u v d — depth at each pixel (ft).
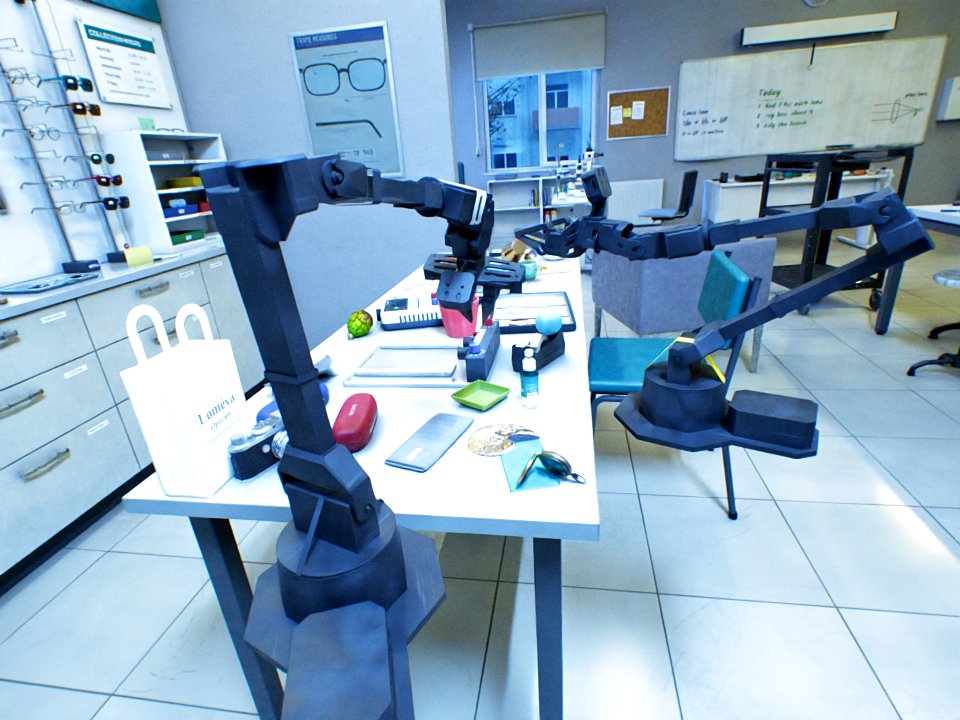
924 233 1.887
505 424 2.838
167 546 5.804
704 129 22.100
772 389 8.364
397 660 1.543
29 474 5.260
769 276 8.322
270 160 1.181
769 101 21.320
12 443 5.187
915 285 13.223
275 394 1.518
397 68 8.437
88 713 4.032
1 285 6.186
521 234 2.882
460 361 3.775
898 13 19.591
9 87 6.120
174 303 7.308
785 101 21.229
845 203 2.017
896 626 4.250
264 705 3.260
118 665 4.415
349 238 9.709
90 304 6.030
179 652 4.493
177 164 8.565
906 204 21.985
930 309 11.437
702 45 20.999
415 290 5.851
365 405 2.955
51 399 5.577
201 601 5.016
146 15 8.224
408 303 4.842
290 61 8.667
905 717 3.592
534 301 5.208
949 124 20.662
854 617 4.355
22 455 5.282
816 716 3.638
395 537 1.737
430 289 5.845
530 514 2.172
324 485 1.577
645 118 22.312
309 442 1.544
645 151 22.852
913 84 20.313
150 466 7.130
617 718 3.721
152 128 8.148
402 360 3.876
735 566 4.963
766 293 8.425
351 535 1.619
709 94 21.574
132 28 8.038
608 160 23.242
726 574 4.879
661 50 21.297
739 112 21.646
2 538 5.095
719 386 2.596
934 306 11.615
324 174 1.305
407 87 8.524
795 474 6.237
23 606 5.116
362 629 1.481
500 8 21.660
